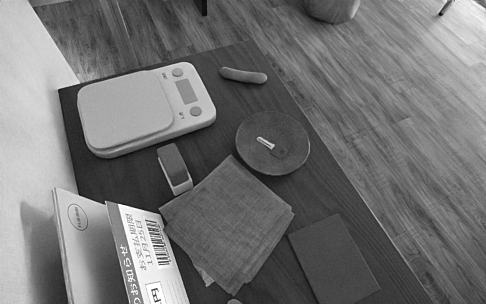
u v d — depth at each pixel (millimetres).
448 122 1438
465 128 1426
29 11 447
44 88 382
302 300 317
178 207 344
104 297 229
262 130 422
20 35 366
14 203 216
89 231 252
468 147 1368
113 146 367
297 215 366
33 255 216
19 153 252
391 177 1253
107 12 592
